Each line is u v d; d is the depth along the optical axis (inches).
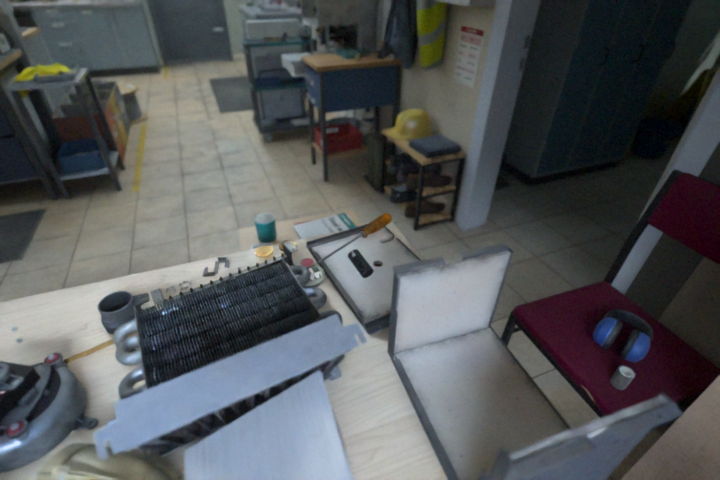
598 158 114.19
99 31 196.12
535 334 44.67
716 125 42.40
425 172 92.10
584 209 100.56
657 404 16.64
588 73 94.37
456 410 23.88
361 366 26.96
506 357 27.08
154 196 105.05
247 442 18.94
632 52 95.97
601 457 18.05
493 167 84.39
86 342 28.53
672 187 43.27
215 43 245.84
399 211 99.35
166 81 203.11
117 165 118.86
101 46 199.74
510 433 22.74
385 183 108.10
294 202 102.80
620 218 97.12
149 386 21.28
